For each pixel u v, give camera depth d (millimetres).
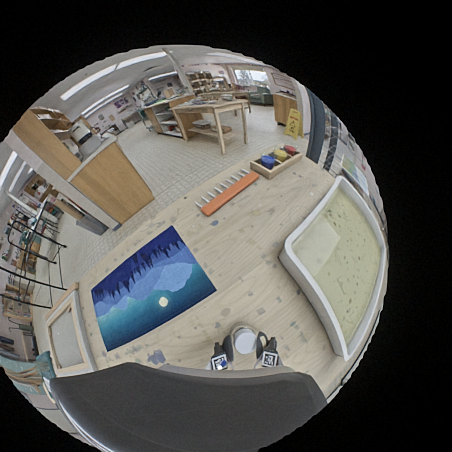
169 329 262
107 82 1089
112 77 916
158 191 1644
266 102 1956
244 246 272
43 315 1818
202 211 332
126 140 3841
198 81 2068
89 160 861
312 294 161
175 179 1626
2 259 1765
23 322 1792
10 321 1330
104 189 1173
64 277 1820
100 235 1740
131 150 2901
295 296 197
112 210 1414
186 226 343
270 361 96
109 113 4399
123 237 1547
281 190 283
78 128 662
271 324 198
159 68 1406
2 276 1613
